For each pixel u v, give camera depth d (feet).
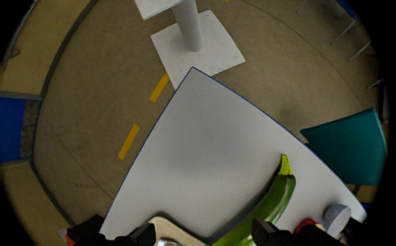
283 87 2.980
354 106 2.582
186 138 0.825
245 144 0.783
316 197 0.706
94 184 3.692
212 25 3.141
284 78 2.971
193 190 0.823
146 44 3.409
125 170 3.513
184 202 0.831
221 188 0.801
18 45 1.762
